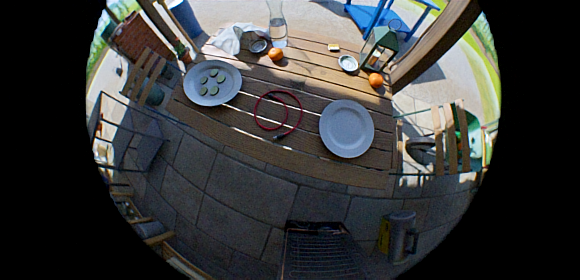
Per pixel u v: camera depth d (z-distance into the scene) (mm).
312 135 445
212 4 2380
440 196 695
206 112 487
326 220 805
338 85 542
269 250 674
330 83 535
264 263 596
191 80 541
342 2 2187
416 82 1364
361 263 272
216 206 842
